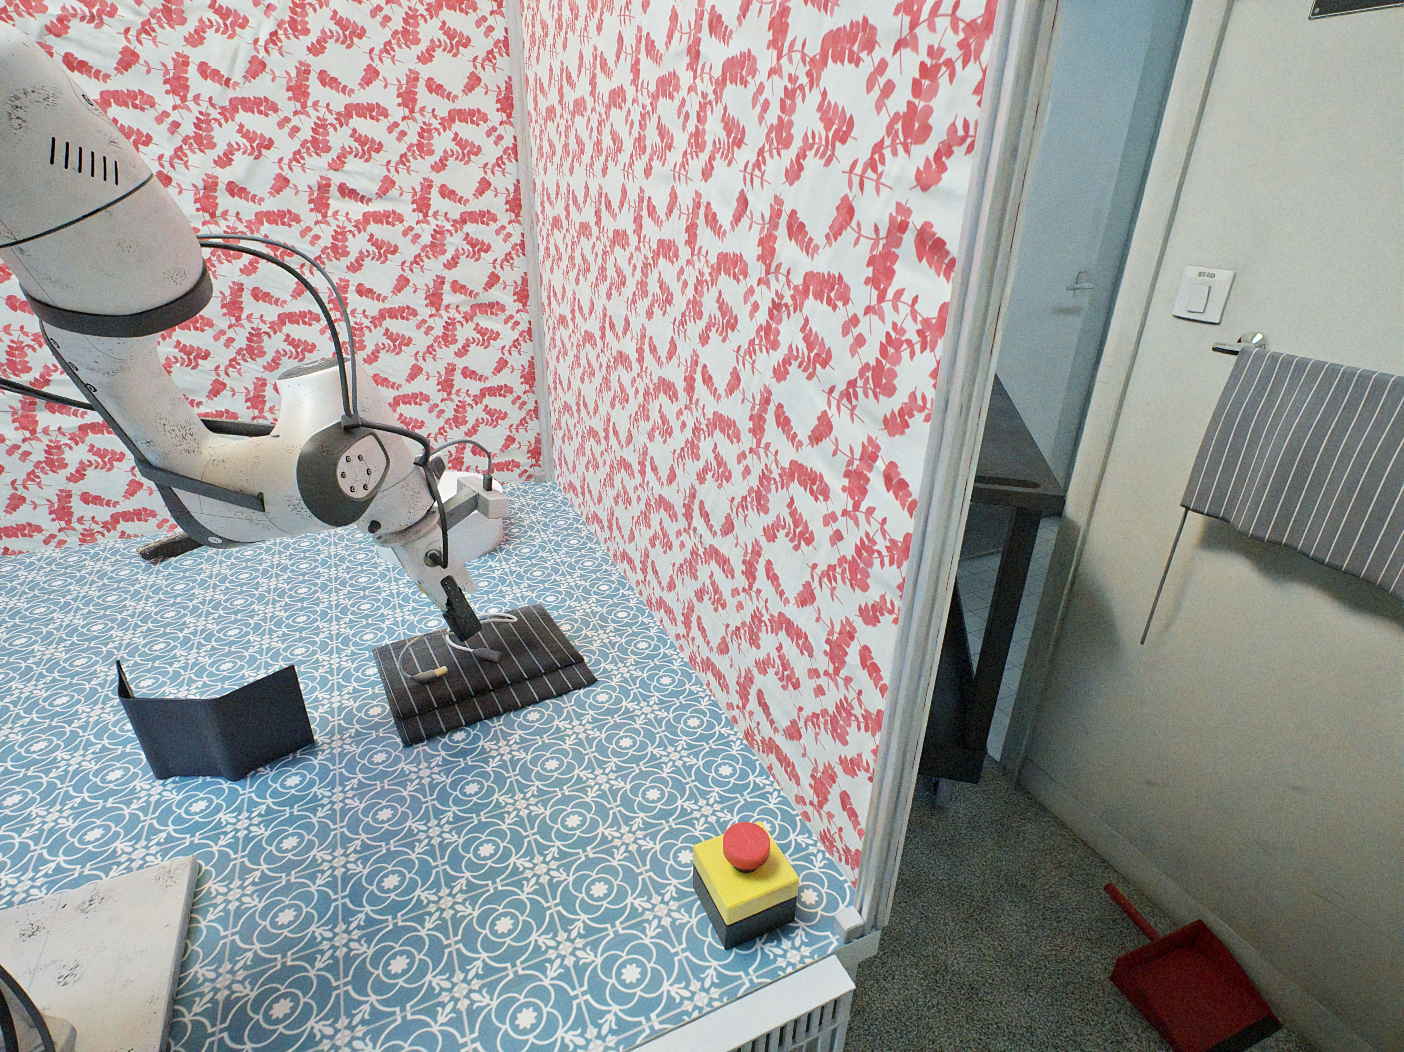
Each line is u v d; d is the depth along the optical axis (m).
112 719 0.845
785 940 0.617
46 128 0.441
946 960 1.408
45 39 0.978
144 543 1.237
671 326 0.830
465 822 0.722
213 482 0.644
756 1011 0.567
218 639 0.991
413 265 1.271
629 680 0.929
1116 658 1.524
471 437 1.434
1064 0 0.347
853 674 0.605
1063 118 2.251
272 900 0.641
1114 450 1.450
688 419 0.830
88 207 0.464
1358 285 1.057
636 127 0.827
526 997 0.570
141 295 0.503
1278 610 1.225
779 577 0.694
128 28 1.007
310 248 1.198
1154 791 1.494
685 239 0.759
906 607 0.495
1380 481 1.005
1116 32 2.208
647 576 1.064
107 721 0.842
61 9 0.974
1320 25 1.047
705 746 0.825
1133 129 2.613
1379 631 1.102
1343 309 1.077
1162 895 1.509
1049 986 1.367
